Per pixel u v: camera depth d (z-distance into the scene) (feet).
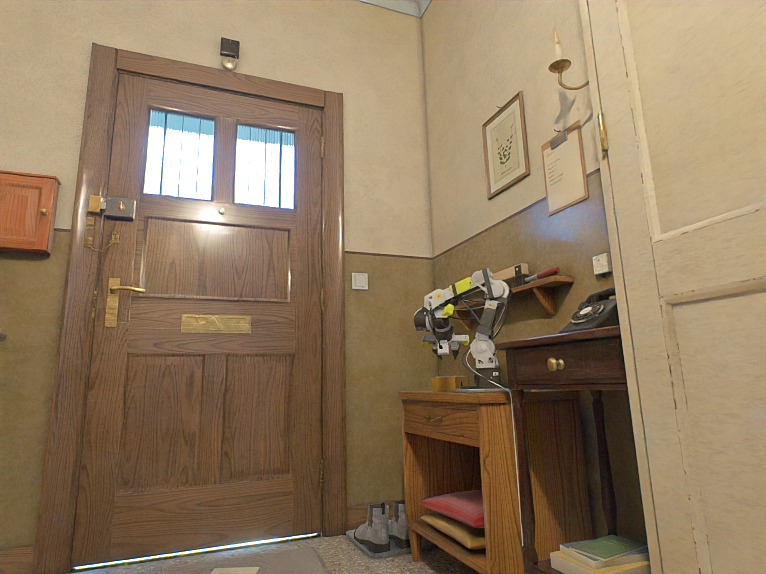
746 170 2.158
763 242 2.051
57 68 6.848
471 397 4.680
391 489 7.386
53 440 5.906
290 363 7.240
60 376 6.065
